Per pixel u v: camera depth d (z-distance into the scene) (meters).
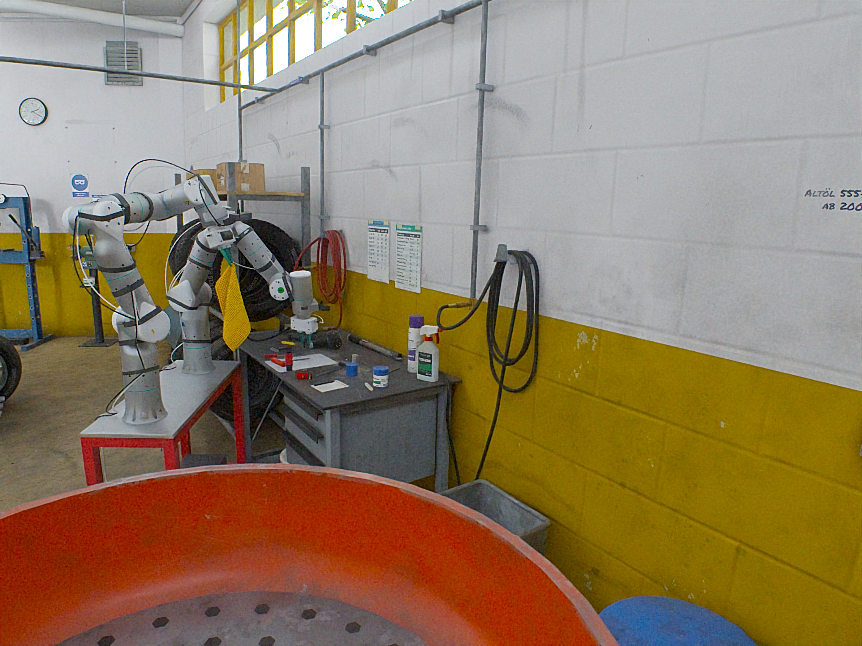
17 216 5.846
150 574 0.446
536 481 1.932
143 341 1.895
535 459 1.927
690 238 1.381
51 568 0.402
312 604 0.440
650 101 1.431
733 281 1.301
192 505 0.460
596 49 1.551
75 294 6.121
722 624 1.290
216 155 4.941
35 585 0.394
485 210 2.017
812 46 1.101
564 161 1.693
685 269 1.401
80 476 3.028
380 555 0.462
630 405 1.581
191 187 1.983
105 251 1.677
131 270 1.749
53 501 0.399
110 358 5.368
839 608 1.155
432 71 2.194
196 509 0.462
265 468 0.469
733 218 1.286
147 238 6.122
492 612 0.392
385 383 2.080
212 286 3.094
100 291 6.159
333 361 2.410
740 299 1.291
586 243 1.656
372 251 2.726
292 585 0.465
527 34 1.760
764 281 1.241
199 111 5.331
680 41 1.342
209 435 3.665
